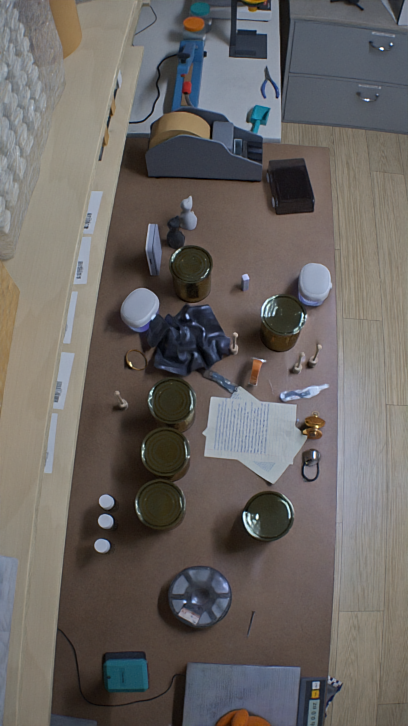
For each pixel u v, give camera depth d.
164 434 1.294
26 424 0.650
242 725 1.038
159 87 1.822
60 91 0.803
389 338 2.468
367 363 2.430
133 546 1.317
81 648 1.232
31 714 0.840
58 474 0.989
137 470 1.381
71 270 0.719
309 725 1.132
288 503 1.231
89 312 1.097
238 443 1.397
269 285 1.546
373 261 2.604
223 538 1.320
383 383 2.397
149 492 1.249
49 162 0.783
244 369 1.465
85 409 1.436
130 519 1.340
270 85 1.817
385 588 2.102
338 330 2.486
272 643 1.231
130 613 1.262
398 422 2.337
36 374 0.671
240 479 1.369
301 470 1.373
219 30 1.931
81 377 1.051
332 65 2.499
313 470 1.372
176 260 1.448
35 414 0.654
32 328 0.692
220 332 1.496
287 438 1.399
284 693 1.146
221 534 1.324
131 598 1.274
